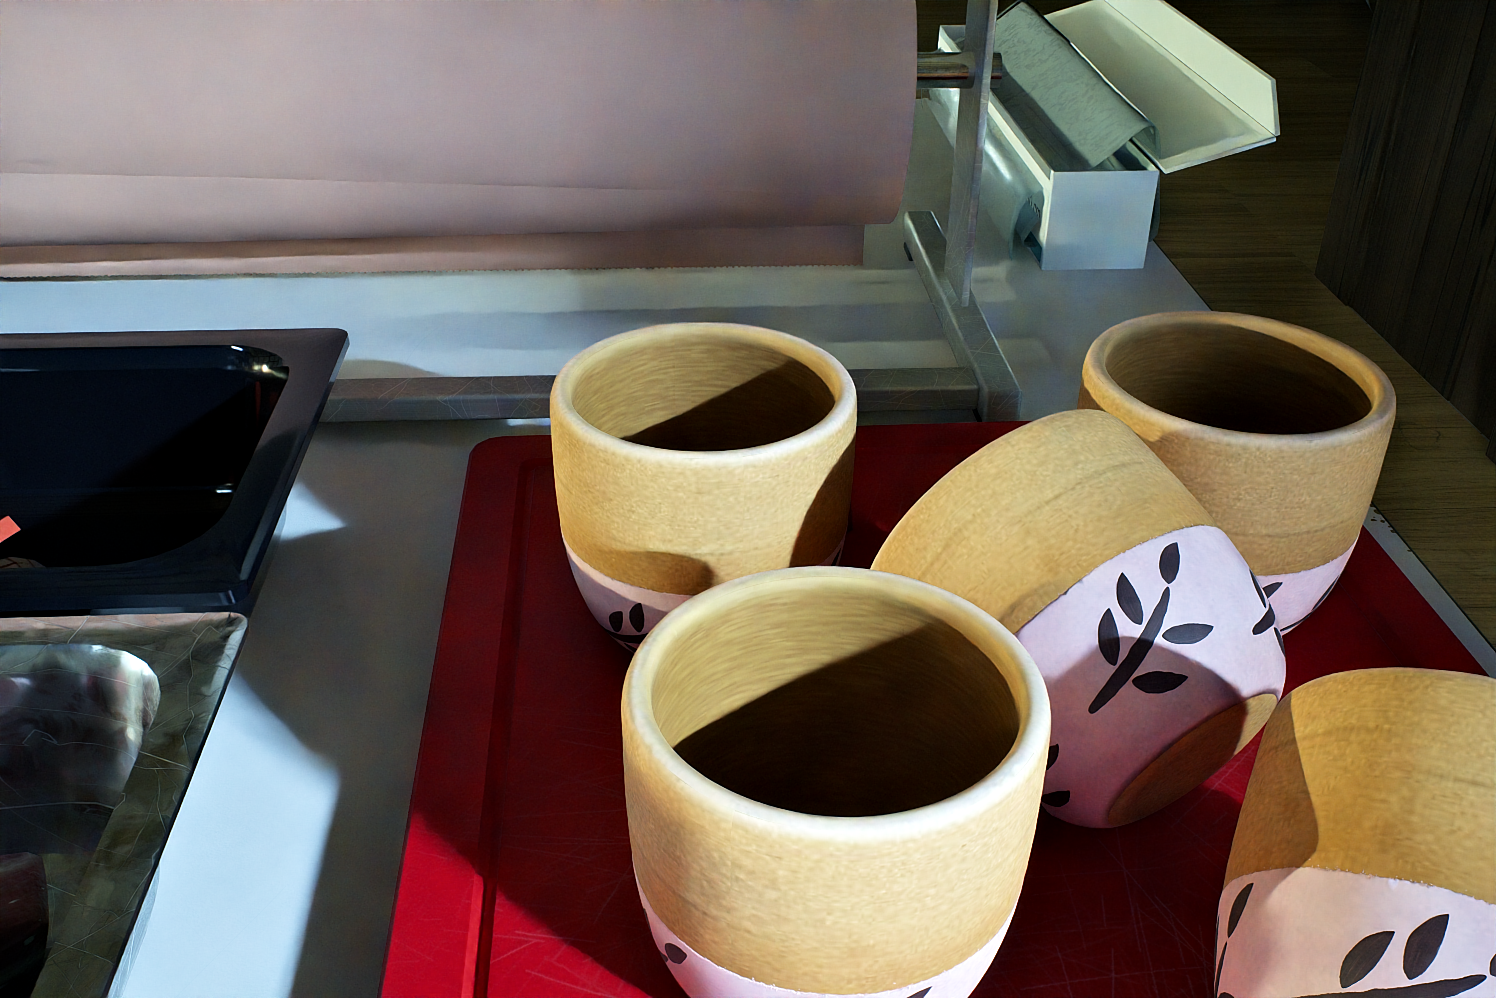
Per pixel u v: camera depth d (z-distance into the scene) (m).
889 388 0.613
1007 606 0.350
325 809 0.418
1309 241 2.848
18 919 0.346
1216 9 4.577
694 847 0.280
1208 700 0.338
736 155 0.601
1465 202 2.197
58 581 0.403
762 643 0.342
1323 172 3.210
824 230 0.737
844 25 0.581
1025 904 0.362
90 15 0.567
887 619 0.338
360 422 0.621
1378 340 2.453
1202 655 0.338
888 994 0.289
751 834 0.269
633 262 0.739
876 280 0.759
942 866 0.273
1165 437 0.405
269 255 0.725
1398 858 0.261
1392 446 2.135
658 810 0.285
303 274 0.761
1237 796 0.396
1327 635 0.460
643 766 0.286
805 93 0.586
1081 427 0.371
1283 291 2.632
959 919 0.285
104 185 0.595
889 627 0.339
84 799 0.394
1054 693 0.343
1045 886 0.368
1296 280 2.677
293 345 0.535
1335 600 0.477
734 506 0.390
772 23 0.580
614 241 0.733
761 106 0.587
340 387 0.609
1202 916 0.359
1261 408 0.473
